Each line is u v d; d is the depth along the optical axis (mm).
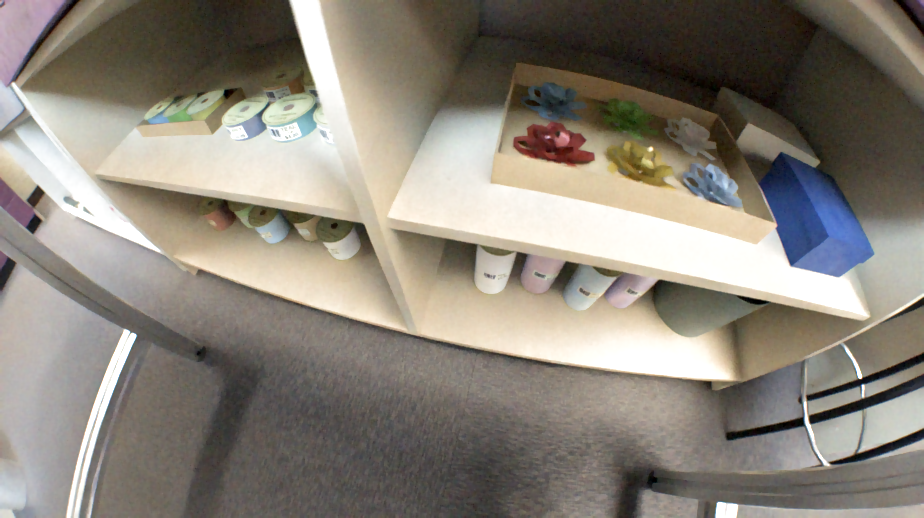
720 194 291
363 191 248
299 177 329
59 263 257
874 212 206
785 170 262
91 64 306
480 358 643
